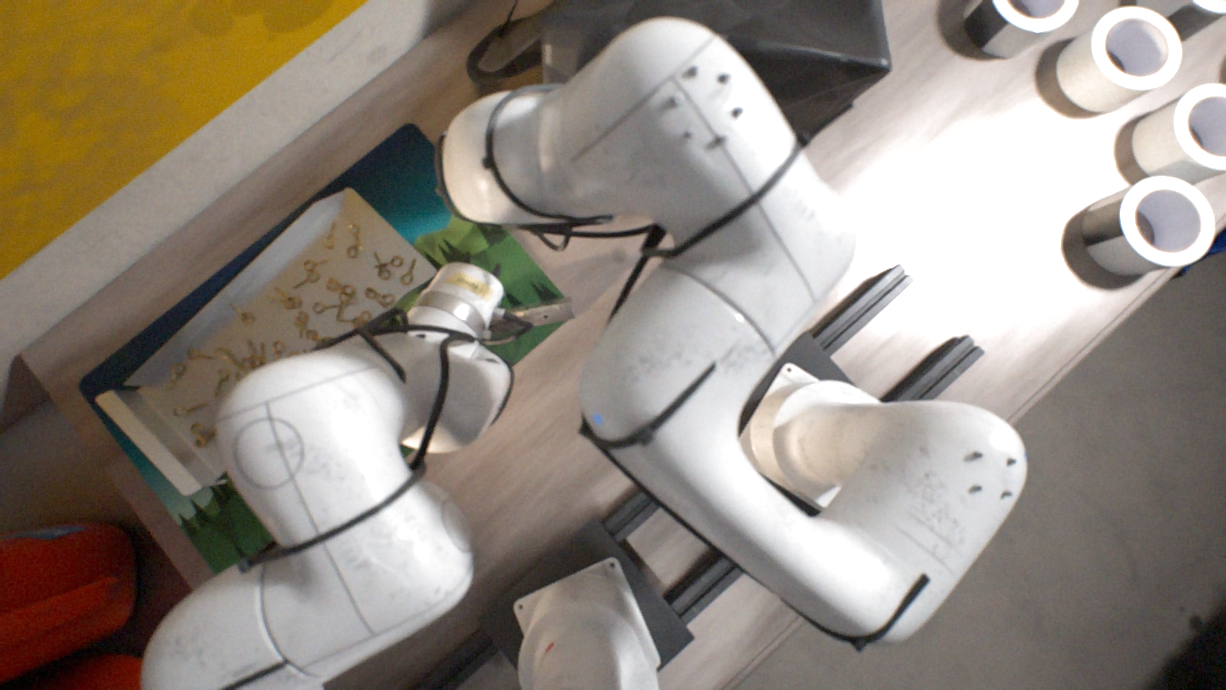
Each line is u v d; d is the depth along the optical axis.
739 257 0.211
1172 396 1.457
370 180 0.624
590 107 0.195
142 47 0.454
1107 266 0.605
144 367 0.577
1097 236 0.597
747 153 0.190
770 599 0.570
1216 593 1.396
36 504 0.671
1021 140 0.630
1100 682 1.372
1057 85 0.638
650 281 0.232
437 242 0.615
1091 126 0.631
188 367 0.597
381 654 0.564
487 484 0.585
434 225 0.617
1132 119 0.632
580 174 0.231
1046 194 0.622
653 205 0.210
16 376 0.638
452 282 0.496
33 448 0.679
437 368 0.354
